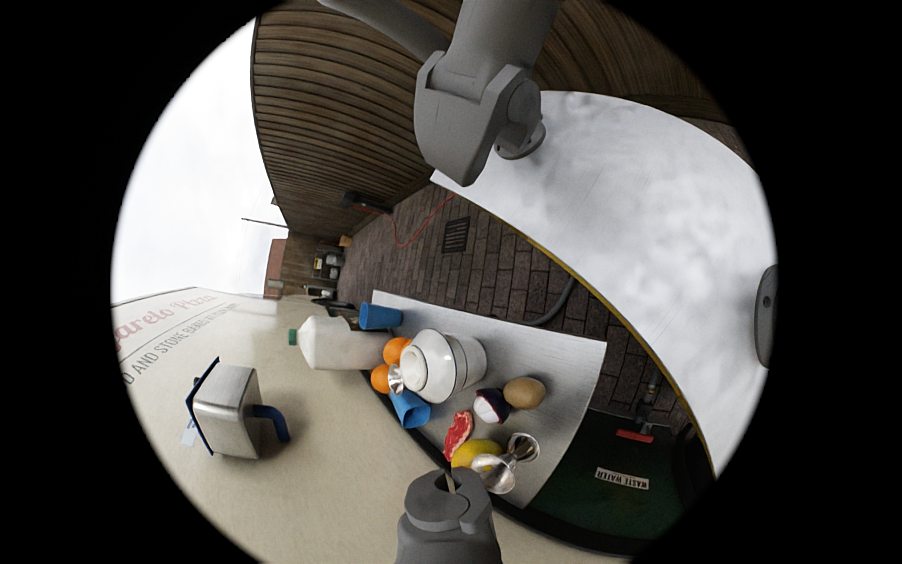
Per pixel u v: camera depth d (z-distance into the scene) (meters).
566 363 0.188
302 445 0.225
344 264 4.595
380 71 0.495
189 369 0.164
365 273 2.889
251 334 0.603
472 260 1.192
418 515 0.062
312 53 0.243
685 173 0.063
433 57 0.073
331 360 0.398
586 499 0.131
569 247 0.193
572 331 0.680
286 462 0.163
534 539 0.080
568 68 0.311
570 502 0.139
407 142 1.135
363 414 0.408
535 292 0.844
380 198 2.194
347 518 0.107
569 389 0.176
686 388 0.060
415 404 0.340
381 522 0.119
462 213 1.317
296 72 0.323
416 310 0.444
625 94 0.266
